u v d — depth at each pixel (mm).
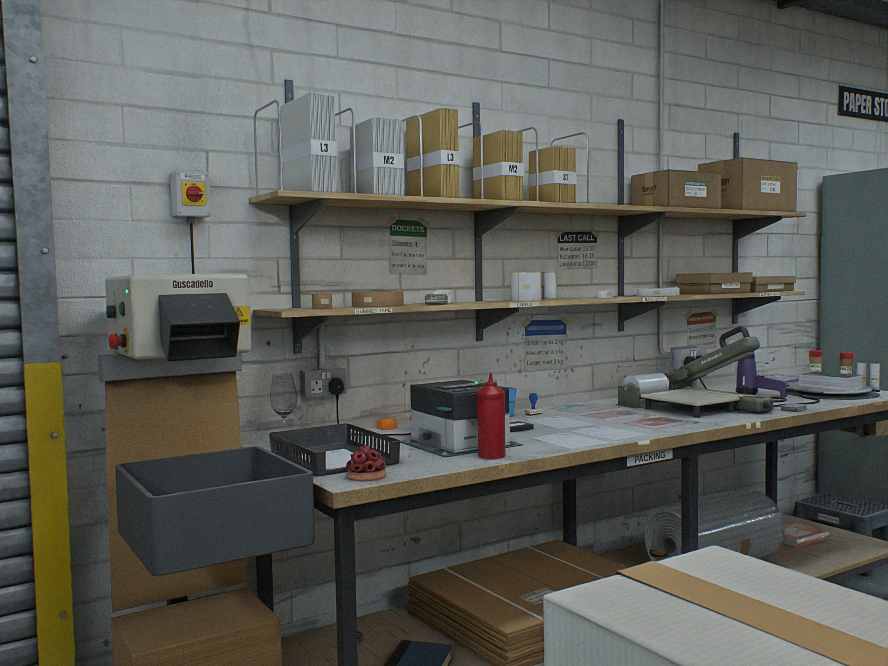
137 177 2391
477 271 3031
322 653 2497
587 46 3274
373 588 2880
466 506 3075
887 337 3852
